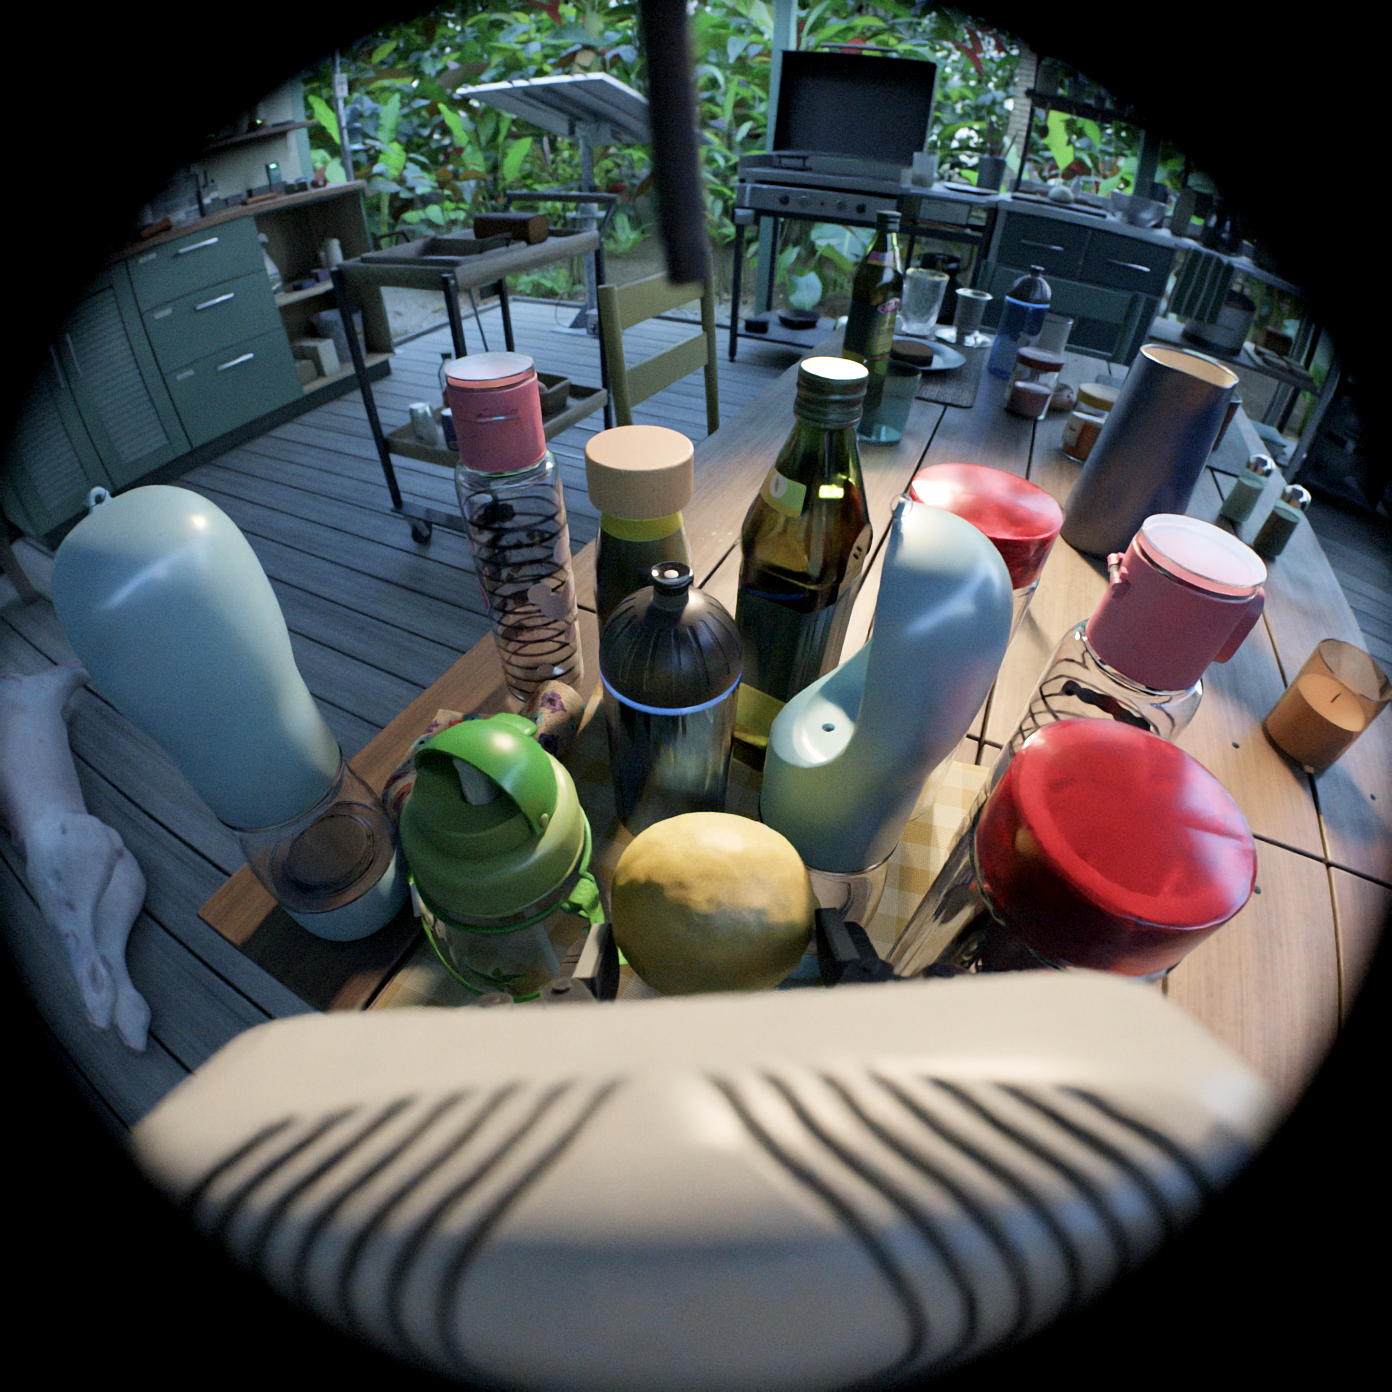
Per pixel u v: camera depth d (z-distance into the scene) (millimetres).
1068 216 2237
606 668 304
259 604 222
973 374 1049
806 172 2696
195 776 240
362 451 2469
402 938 348
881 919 363
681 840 194
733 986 184
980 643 173
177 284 2007
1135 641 230
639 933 184
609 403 2056
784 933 187
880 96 2646
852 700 258
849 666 260
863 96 2675
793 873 196
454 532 2032
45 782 1078
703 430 2636
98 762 1330
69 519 2001
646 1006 50
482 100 2986
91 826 1013
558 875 218
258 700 231
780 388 965
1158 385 532
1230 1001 322
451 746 196
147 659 191
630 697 299
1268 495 797
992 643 176
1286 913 359
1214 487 798
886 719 186
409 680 1548
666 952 181
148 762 1338
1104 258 2279
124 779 1300
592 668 508
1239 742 465
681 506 350
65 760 1193
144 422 2107
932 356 1044
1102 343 2483
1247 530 716
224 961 1034
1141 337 2397
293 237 2709
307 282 2566
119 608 179
